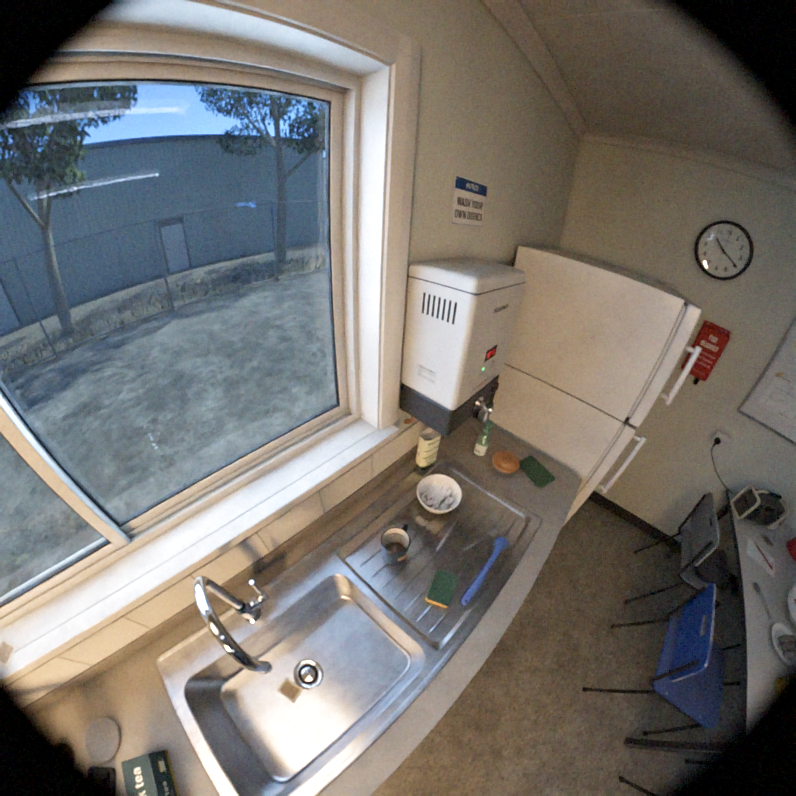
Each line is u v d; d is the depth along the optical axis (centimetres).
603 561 149.4
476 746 74.7
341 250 59.0
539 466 104.9
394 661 63.1
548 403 106.1
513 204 83.3
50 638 23.8
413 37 30.0
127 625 38.9
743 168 55.5
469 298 53.4
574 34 36.7
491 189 70.2
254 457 66.9
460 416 76.3
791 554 64.6
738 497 94.4
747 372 88.4
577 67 50.6
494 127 57.4
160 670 40.1
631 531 165.3
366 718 45.4
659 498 148.8
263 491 62.5
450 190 58.8
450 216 63.3
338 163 46.8
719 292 88.1
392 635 67.2
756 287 73.0
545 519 86.1
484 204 70.8
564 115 80.8
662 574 133.4
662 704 71.1
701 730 53.1
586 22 31.1
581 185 116.3
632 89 50.5
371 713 46.7
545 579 144.6
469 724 83.5
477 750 73.1
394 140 40.4
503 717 84.6
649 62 35.4
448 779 63.4
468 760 69.8
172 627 49.3
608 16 26.6
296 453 73.0
